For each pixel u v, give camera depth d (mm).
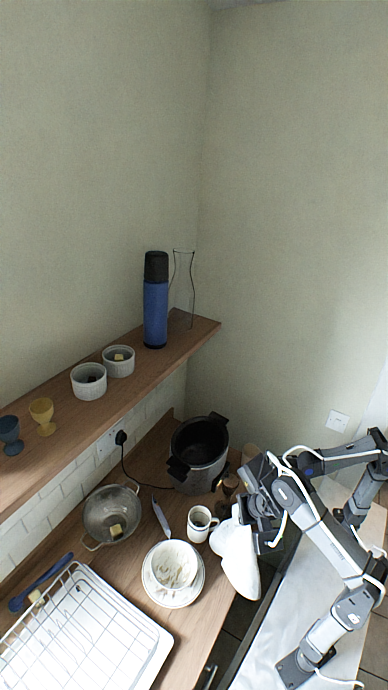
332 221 914
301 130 857
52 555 831
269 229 1037
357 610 421
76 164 607
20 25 389
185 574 821
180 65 791
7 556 689
